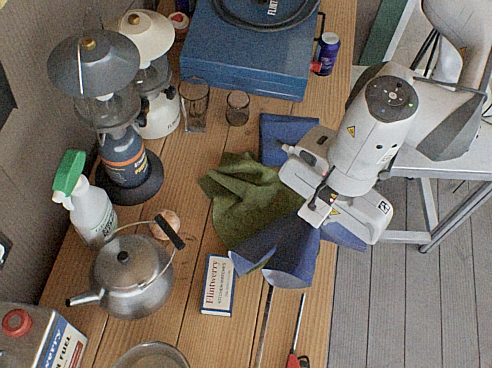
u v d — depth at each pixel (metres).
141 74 1.104
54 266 1.015
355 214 0.764
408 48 2.535
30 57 0.812
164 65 1.093
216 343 0.951
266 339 0.960
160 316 0.973
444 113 0.645
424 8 0.779
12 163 0.818
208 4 1.291
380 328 1.791
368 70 0.686
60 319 0.767
